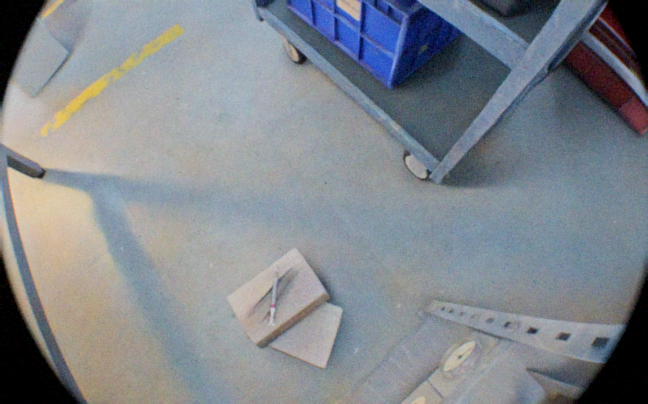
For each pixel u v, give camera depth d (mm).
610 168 761
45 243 778
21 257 563
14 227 591
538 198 747
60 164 867
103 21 1089
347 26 649
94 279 737
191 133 871
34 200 829
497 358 294
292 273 647
